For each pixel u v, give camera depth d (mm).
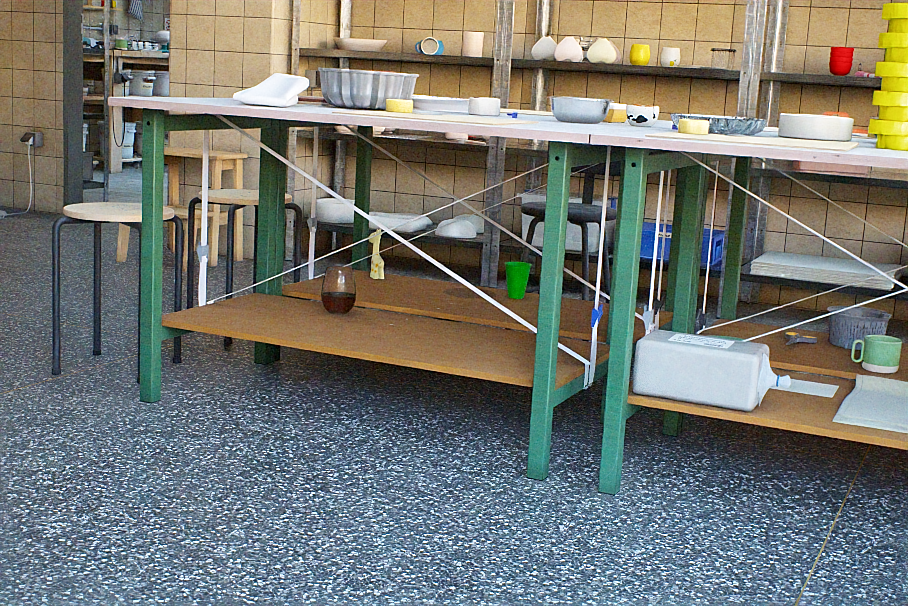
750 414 2601
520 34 5468
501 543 2387
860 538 2524
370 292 3751
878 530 2577
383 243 5910
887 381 2842
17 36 6667
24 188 6802
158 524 2383
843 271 4623
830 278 4648
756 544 2458
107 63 7142
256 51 5390
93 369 3511
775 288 5160
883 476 2944
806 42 4968
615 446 2677
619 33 5281
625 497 2691
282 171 3624
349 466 2792
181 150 5426
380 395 3410
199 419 3087
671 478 2838
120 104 3031
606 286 4221
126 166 9793
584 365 2958
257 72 5404
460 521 2491
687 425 3286
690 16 5145
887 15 2577
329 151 5908
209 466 2737
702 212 3106
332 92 3139
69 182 6676
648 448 3060
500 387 3572
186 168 5637
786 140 2654
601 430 3193
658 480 2818
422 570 2237
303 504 2536
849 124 2889
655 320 3495
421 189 5784
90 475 2636
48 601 2025
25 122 6731
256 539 2337
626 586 2218
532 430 2755
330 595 2109
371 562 2259
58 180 6693
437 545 2358
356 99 3115
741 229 3595
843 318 3317
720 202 5205
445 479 2741
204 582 2132
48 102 6644
